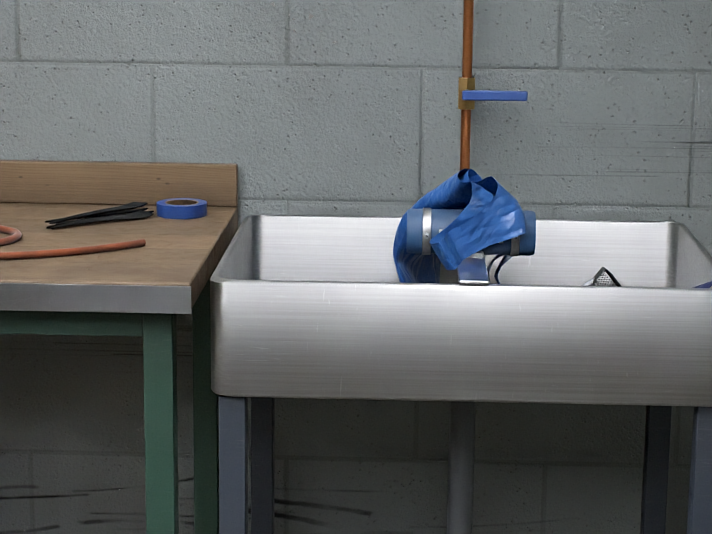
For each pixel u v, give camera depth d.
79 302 2.208
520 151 2.751
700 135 2.734
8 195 2.773
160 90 2.753
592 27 2.705
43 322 2.263
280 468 2.878
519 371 2.227
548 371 2.226
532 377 2.228
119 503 2.902
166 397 2.273
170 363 2.263
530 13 2.705
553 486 2.867
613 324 2.209
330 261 2.705
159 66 2.746
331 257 2.704
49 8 2.731
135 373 2.853
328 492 2.883
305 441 2.866
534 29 2.710
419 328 2.220
